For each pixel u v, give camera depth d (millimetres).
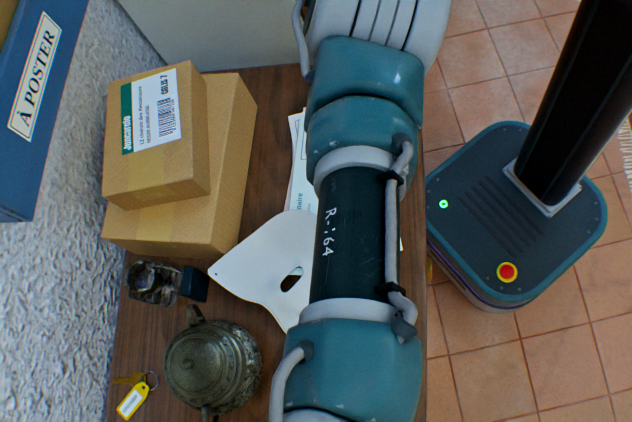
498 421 1238
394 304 234
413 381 221
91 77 645
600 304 1264
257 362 559
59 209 583
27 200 438
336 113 293
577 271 1306
